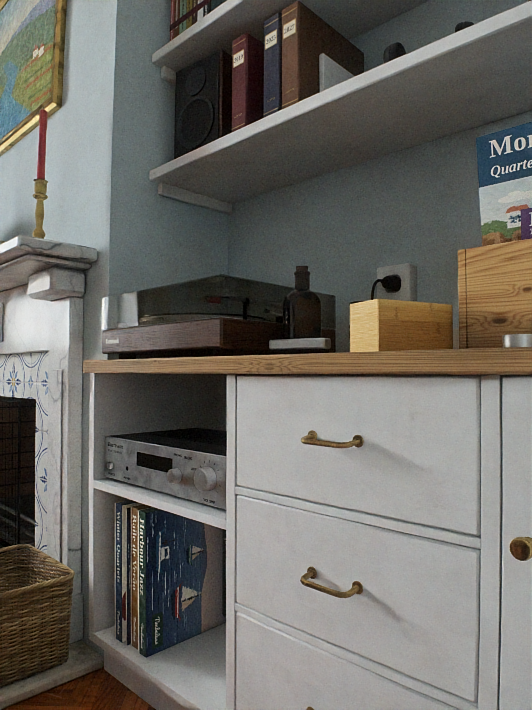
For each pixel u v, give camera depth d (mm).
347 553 723
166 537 1151
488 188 758
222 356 890
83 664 1216
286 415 808
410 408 664
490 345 711
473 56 815
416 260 1150
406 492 664
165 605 1143
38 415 1527
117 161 1311
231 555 885
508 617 571
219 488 938
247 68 1156
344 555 726
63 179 1487
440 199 1114
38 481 1518
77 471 1342
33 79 1662
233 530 884
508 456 578
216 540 1256
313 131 1090
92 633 1210
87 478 1336
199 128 1295
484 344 717
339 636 727
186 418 1424
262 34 1266
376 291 1220
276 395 824
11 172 1778
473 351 590
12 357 1681
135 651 1129
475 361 588
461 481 615
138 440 1143
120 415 1276
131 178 1340
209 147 1204
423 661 639
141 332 1111
